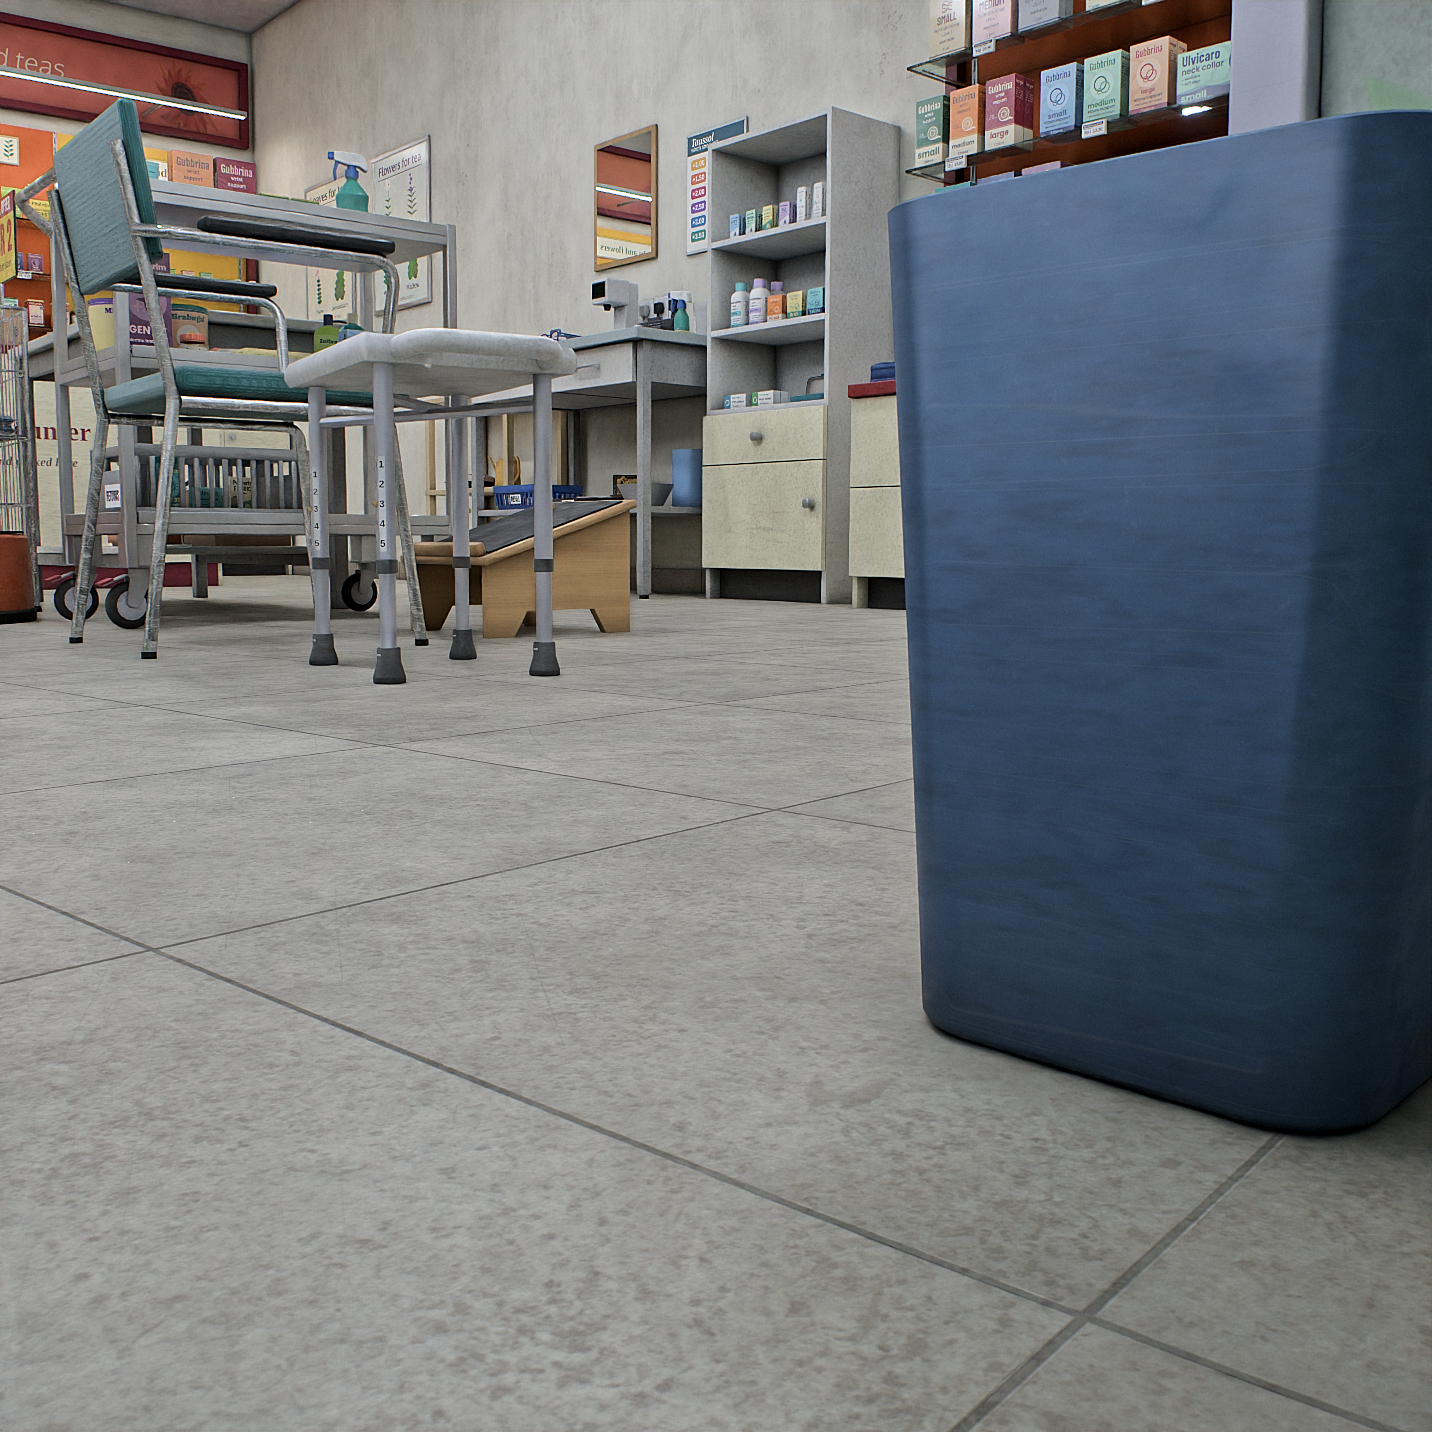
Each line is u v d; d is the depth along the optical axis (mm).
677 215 5000
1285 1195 387
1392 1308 327
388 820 912
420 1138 424
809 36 4441
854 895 724
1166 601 427
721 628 2977
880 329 4222
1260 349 395
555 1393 296
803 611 3739
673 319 4821
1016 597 465
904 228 477
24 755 1177
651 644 2500
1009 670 471
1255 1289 337
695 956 616
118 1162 404
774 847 837
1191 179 402
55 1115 437
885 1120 440
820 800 991
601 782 1061
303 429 7431
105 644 2459
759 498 4336
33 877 748
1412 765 403
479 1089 463
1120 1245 360
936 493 482
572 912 688
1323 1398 292
